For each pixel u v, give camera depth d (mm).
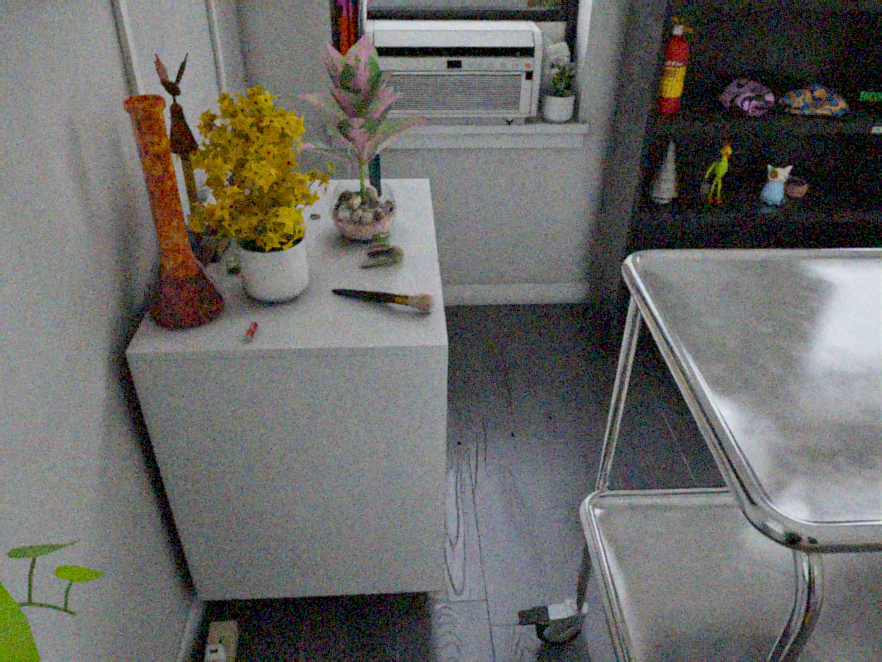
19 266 800
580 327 2396
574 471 1833
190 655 1365
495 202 2301
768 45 2010
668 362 728
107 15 1058
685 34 1979
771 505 553
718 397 677
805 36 2002
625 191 2026
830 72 2064
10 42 786
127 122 1133
